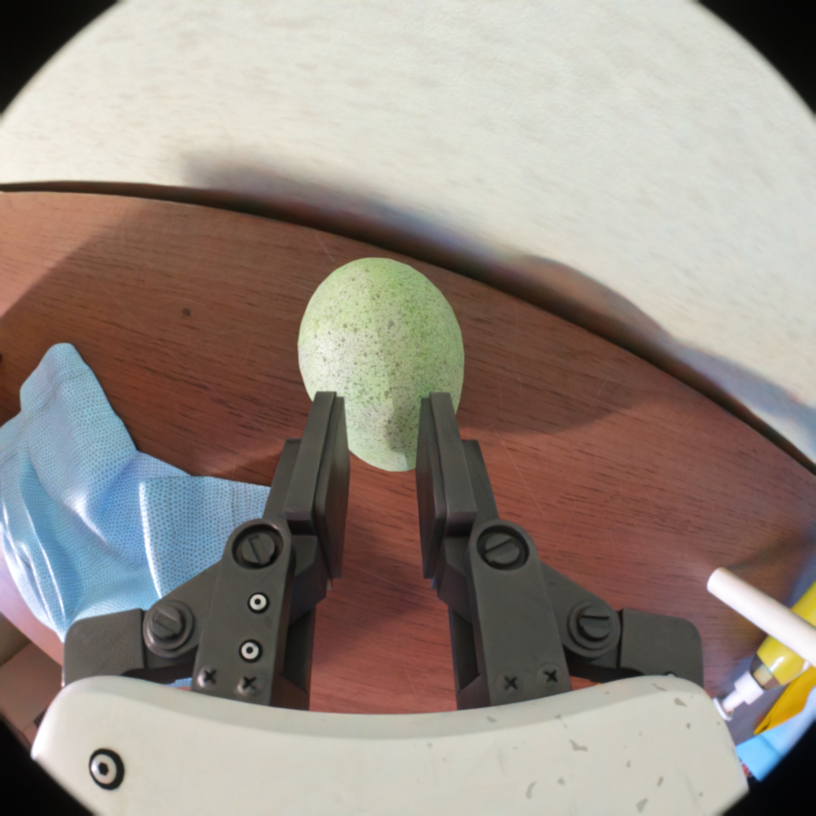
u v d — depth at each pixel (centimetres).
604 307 15.5
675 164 5.3
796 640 9.3
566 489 16.5
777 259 5.6
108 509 14.5
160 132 9.3
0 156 8.8
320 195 13.9
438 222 13.6
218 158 11.6
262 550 5.4
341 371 10.0
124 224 14.1
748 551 17.9
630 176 6.5
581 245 11.0
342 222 16.7
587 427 16.2
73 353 14.2
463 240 14.6
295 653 5.7
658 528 17.1
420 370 10.1
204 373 15.3
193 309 14.9
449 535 6.3
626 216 8.2
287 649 5.7
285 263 14.9
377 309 9.7
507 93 5.5
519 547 5.8
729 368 14.1
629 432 16.4
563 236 11.0
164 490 13.4
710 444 16.7
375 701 17.8
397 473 16.1
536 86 5.0
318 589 6.3
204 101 7.4
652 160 5.6
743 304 8.6
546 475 16.4
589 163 6.8
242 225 14.6
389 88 6.4
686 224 7.0
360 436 11.0
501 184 9.4
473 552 5.5
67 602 11.8
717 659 19.3
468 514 5.9
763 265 6.3
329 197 14.0
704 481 16.9
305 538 6.1
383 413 10.3
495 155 8.0
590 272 12.7
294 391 15.6
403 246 17.8
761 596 13.3
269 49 5.2
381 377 9.9
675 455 16.6
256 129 9.1
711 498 17.1
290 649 5.8
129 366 15.1
